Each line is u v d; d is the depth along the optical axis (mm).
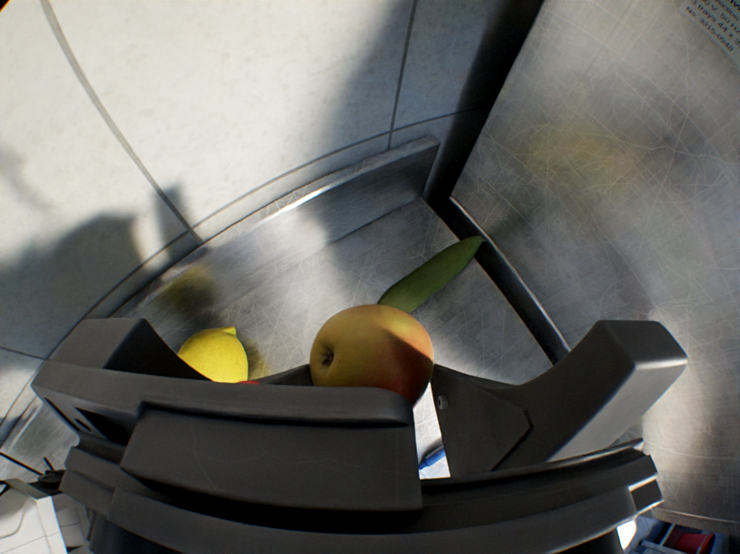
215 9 64
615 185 156
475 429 86
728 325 110
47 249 94
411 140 262
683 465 184
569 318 281
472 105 253
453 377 109
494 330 321
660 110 89
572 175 186
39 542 61
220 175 166
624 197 155
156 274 196
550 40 116
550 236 246
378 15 112
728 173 69
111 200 115
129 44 51
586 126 146
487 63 195
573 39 102
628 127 118
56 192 78
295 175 216
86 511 146
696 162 87
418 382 122
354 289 316
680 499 192
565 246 237
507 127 208
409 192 327
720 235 95
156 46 62
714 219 94
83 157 79
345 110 181
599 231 194
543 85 151
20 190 55
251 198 207
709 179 85
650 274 167
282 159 191
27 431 139
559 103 151
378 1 101
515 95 177
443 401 116
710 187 87
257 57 105
